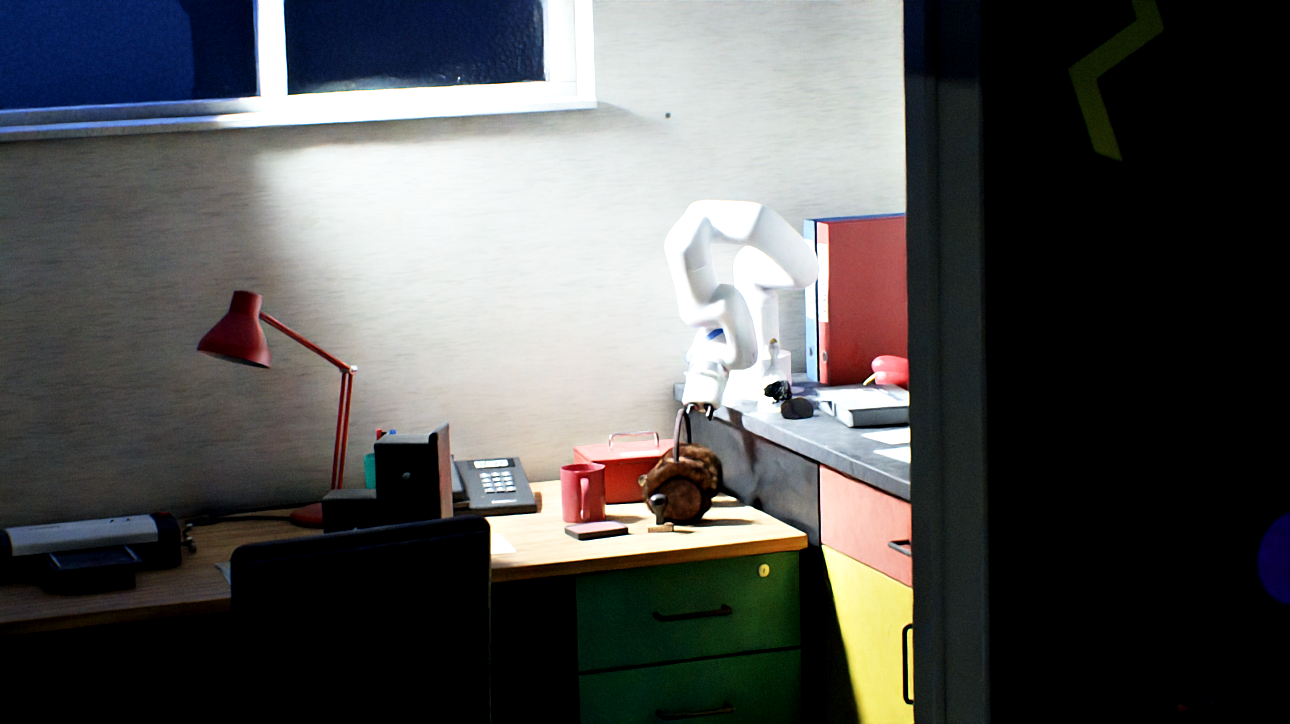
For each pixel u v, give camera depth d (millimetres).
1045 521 2592
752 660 5273
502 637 5583
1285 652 2711
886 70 5929
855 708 5171
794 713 5316
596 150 5746
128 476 5526
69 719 5493
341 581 4571
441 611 4661
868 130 5934
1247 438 2666
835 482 5173
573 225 5752
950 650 2670
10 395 5431
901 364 5634
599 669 5176
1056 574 2603
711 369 5515
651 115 5774
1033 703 2614
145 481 5539
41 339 5436
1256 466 2673
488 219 5692
